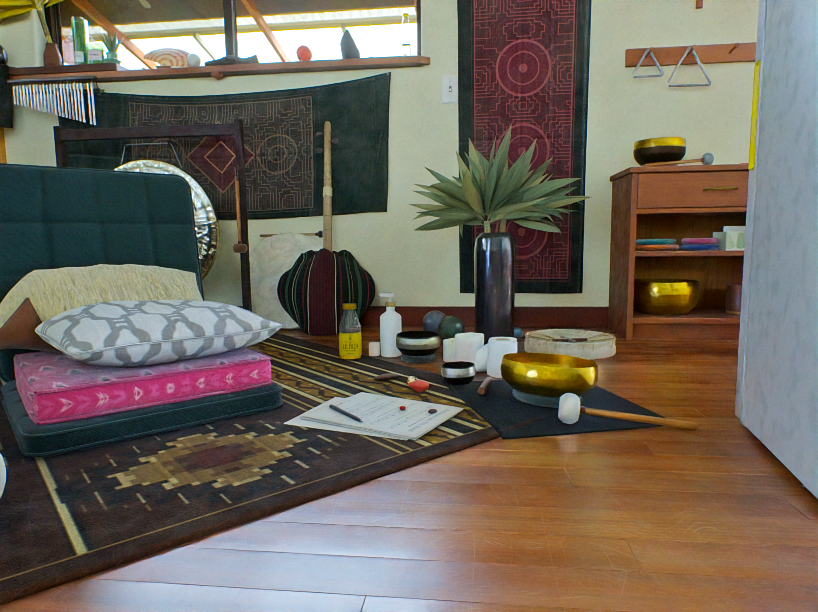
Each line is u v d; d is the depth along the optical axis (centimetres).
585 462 97.9
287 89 248.4
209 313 118.7
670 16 229.2
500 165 203.4
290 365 174.5
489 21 235.8
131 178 156.2
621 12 231.2
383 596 61.6
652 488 87.4
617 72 234.1
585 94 235.2
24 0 255.2
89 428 103.5
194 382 115.9
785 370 91.9
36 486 88.8
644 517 78.3
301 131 252.0
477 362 164.4
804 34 87.2
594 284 245.5
